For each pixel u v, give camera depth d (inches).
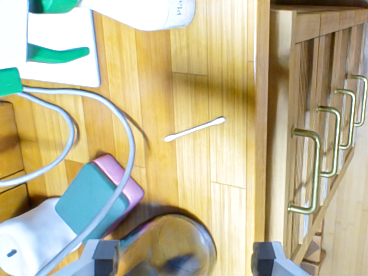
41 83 17.37
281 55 16.89
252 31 13.05
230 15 13.18
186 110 14.91
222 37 13.51
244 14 12.98
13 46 7.86
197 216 16.19
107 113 16.43
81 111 16.95
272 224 19.52
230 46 13.49
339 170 34.51
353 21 30.94
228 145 14.66
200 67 14.16
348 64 31.64
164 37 14.37
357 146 44.29
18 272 17.42
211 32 13.61
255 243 8.05
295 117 19.30
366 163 44.46
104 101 16.03
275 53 16.96
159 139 15.79
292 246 23.18
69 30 15.47
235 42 13.38
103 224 16.55
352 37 31.49
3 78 7.83
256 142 14.30
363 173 44.93
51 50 8.87
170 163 15.93
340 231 48.12
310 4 41.82
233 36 13.35
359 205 46.22
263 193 15.77
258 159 14.73
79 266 6.67
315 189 19.45
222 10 13.23
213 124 14.64
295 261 23.41
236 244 15.84
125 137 16.43
